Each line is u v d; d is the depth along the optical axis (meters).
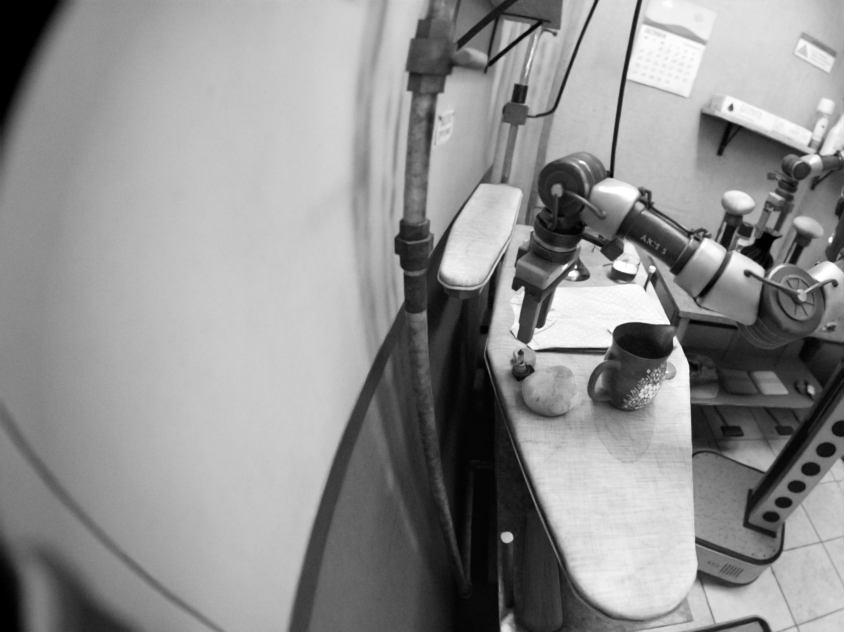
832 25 1.247
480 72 0.684
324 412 0.276
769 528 1.297
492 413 1.647
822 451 1.080
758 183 1.664
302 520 0.222
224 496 0.131
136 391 0.072
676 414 0.665
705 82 1.331
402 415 0.549
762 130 1.367
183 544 0.090
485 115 0.899
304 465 0.235
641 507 0.495
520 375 0.595
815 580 1.475
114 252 0.053
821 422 1.054
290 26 0.117
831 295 0.498
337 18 0.158
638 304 0.883
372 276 0.372
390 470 0.482
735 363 1.952
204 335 0.118
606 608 0.379
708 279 0.457
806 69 1.363
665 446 0.598
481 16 0.530
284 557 0.186
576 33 1.105
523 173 1.382
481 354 1.832
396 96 0.314
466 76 0.580
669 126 1.416
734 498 1.403
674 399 0.696
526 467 0.500
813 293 0.485
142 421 0.074
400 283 0.484
